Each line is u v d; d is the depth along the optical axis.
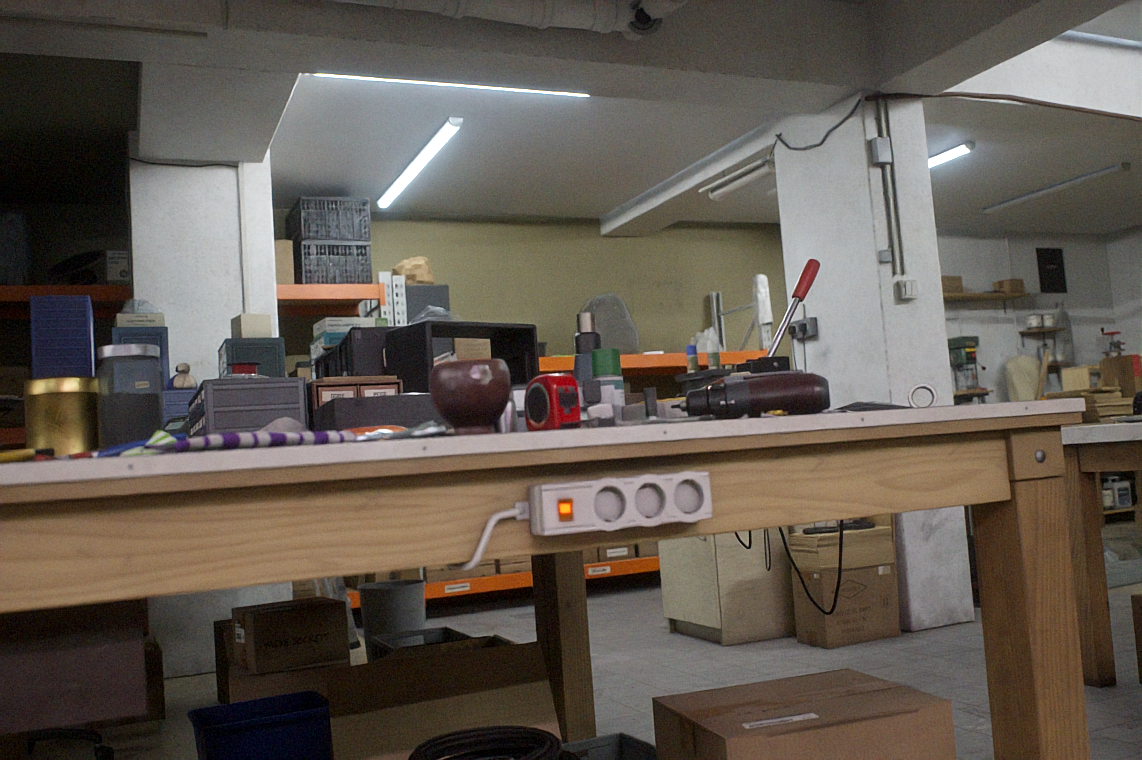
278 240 5.595
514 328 2.611
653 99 4.373
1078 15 3.769
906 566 4.293
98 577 0.932
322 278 5.683
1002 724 1.404
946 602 4.354
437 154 5.315
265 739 2.721
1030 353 8.459
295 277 5.848
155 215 4.612
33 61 3.780
